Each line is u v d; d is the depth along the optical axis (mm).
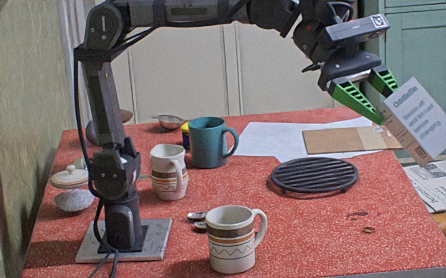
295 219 1837
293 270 1650
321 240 1748
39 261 1742
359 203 1886
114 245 1732
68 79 2803
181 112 3996
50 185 2072
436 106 1424
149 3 1599
